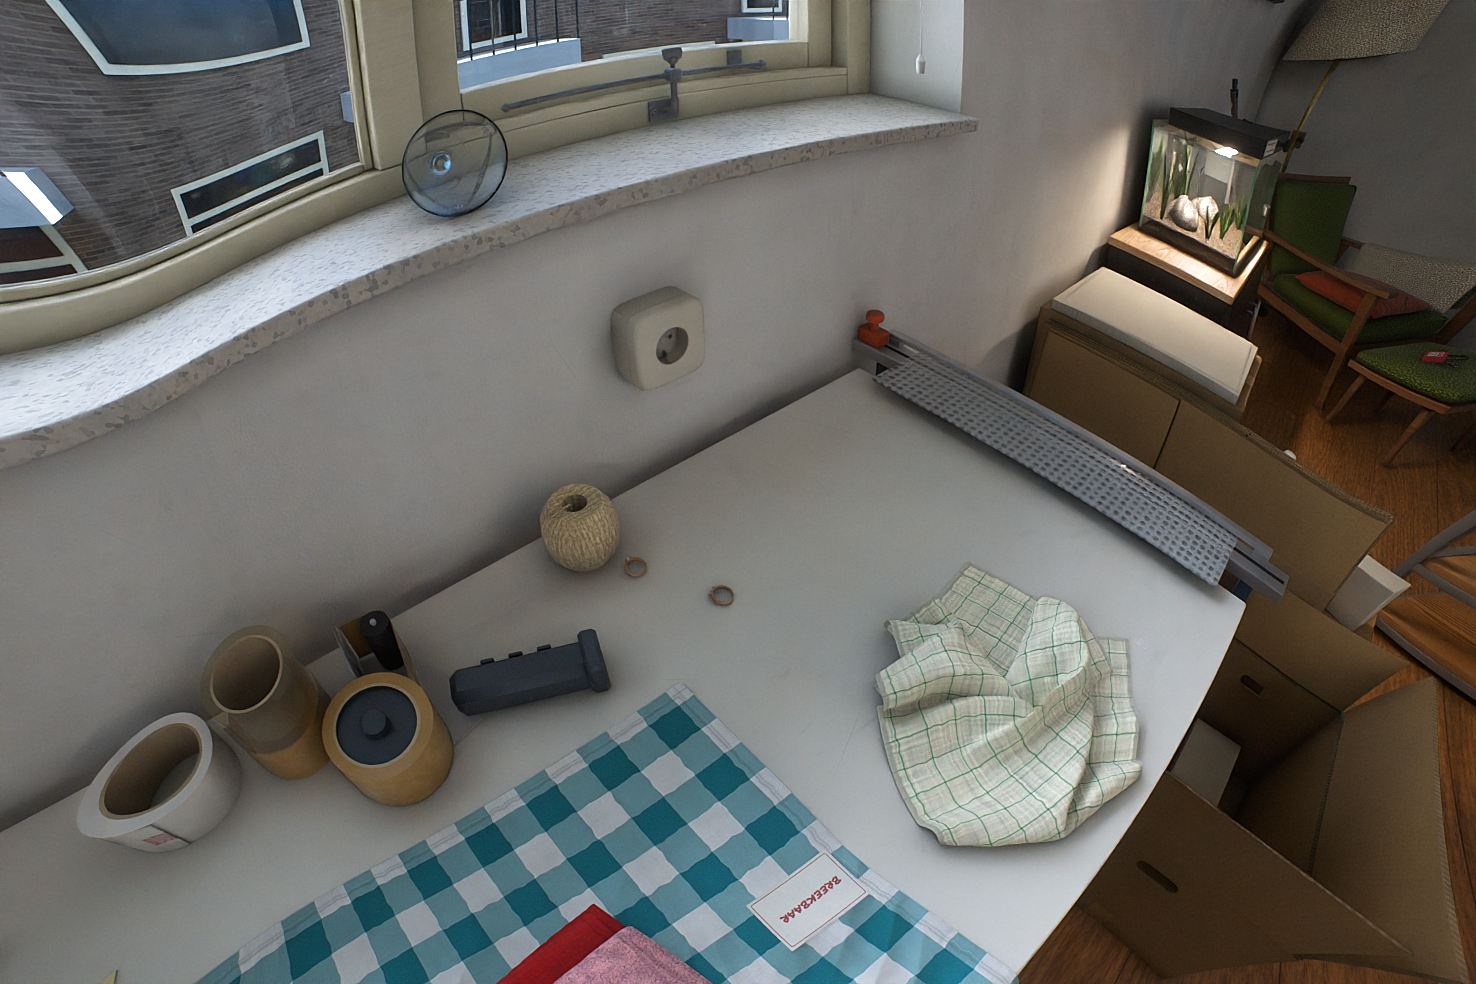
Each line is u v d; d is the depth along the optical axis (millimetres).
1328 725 877
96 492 385
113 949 355
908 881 419
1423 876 581
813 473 772
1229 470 1022
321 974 341
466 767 495
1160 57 1337
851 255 884
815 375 955
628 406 755
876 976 359
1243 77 2063
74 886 383
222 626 514
